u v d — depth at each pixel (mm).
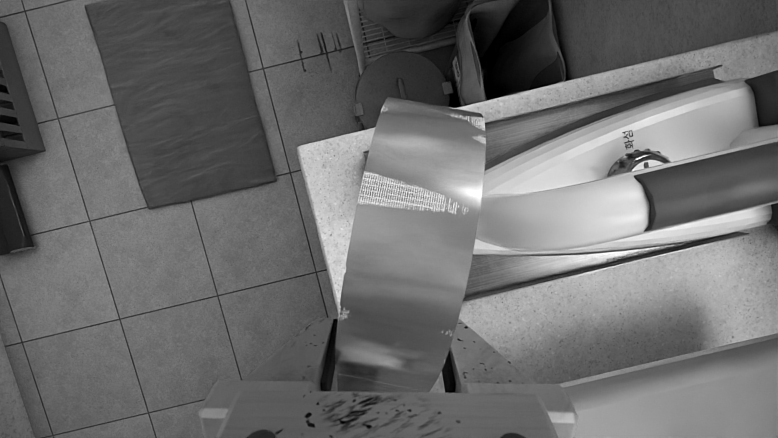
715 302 314
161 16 1096
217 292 1172
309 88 1123
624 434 244
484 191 237
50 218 1149
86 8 1090
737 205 159
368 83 898
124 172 1139
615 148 233
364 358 115
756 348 249
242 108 1117
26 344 1181
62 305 1172
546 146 246
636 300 313
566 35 735
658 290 312
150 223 1153
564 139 244
